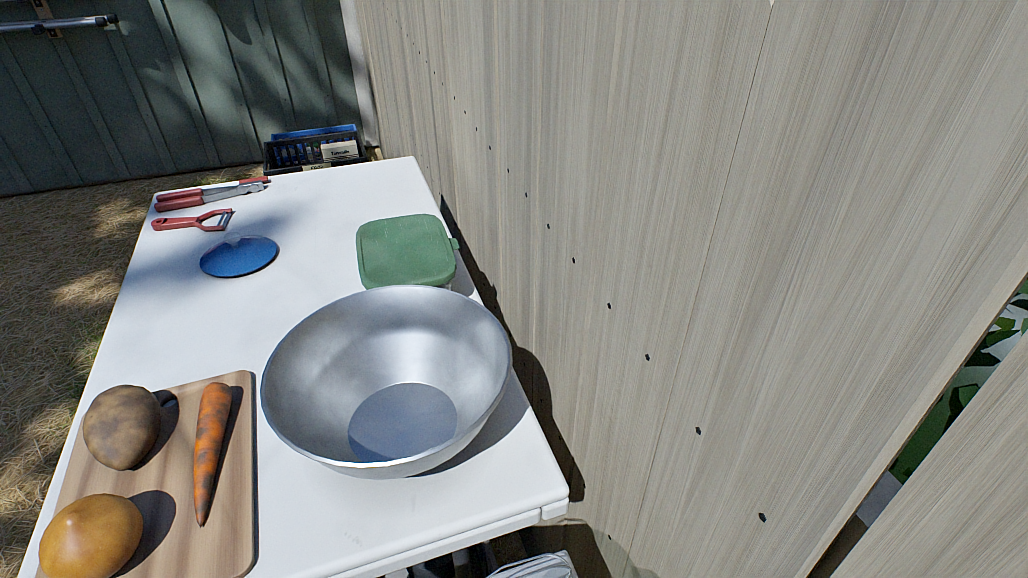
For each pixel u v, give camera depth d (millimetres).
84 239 2230
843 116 232
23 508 1312
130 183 2625
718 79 304
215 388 578
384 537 487
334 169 1061
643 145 393
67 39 2255
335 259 824
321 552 477
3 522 1285
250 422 577
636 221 425
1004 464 200
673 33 334
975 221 191
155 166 2648
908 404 231
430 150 1291
